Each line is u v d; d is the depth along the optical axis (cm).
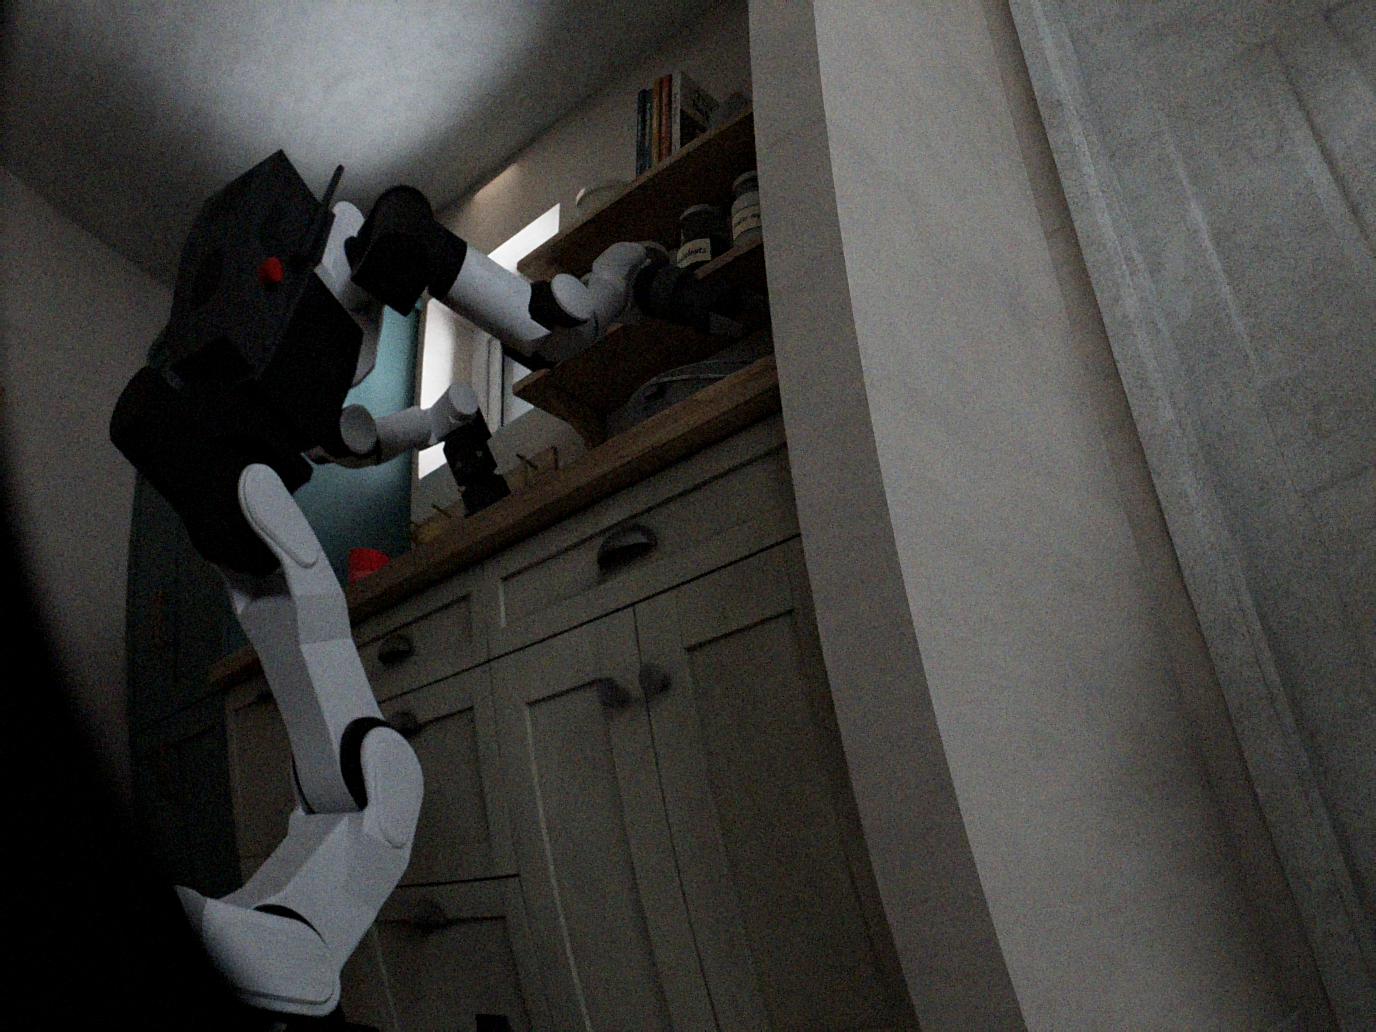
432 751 112.2
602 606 110.9
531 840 99.9
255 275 97.8
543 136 261.0
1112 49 206.9
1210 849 123.2
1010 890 79.8
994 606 105.3
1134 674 130.6
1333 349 166.0
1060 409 152.8
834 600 93.0
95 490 181.8
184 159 211.2
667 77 215.5
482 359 260.6
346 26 210.4
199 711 140.3
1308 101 186.4
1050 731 102.3
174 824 131.5
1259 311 172.8
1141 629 140.9
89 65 171.7
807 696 98.0
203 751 136.1
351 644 99.4
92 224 205.9
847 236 113.1
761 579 104.9
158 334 229.6
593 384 196.5
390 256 111.4
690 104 214.1
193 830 128.7
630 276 159.4
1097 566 137.3
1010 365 142.3
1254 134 187.6
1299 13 195.3
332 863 76.9
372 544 202.5
